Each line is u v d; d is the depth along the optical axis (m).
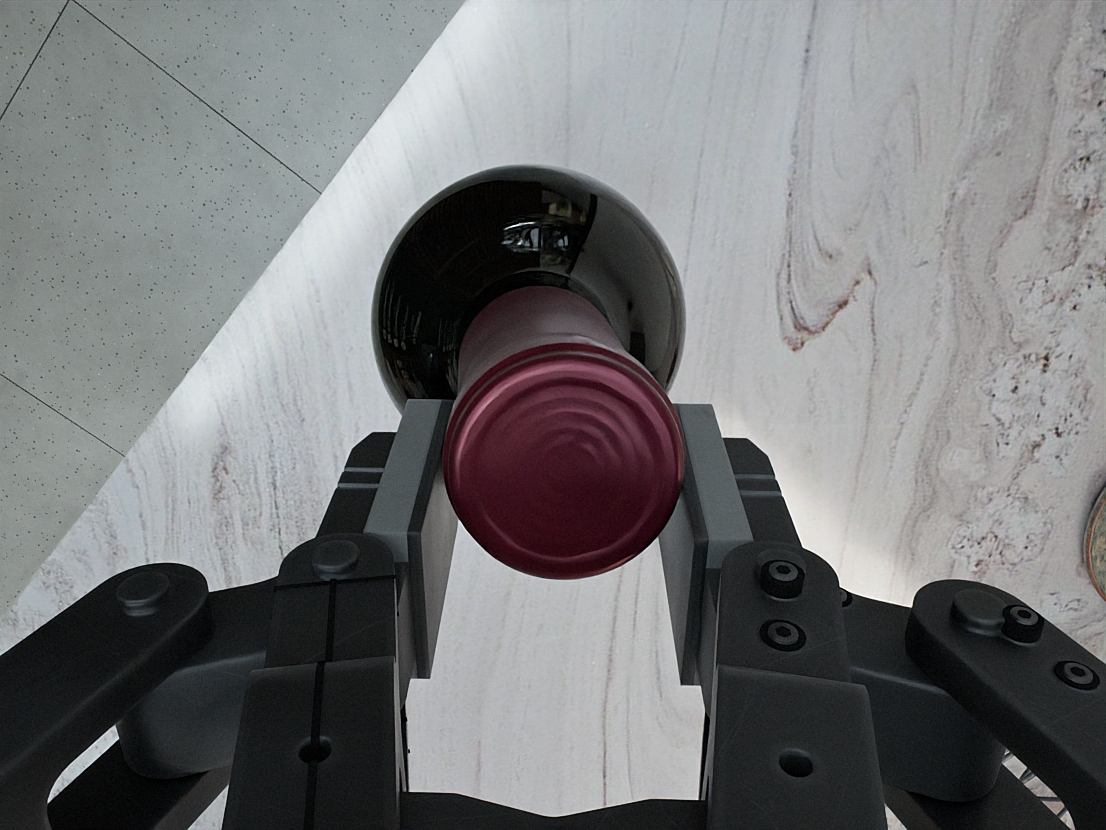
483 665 0.722
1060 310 0.615
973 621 0.090
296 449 0.657
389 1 1.386
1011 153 0.579
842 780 0.068
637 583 0.694
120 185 1.487
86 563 0.692
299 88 1.431
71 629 0.090
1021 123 0.573
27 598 0.704
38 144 1.466
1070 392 0.636
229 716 0.097
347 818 0.065
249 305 0.620
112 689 0.085
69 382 1.609
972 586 0.096
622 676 0.724
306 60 1.417
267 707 0.075
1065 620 0.701
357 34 1.403
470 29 0.557
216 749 0.098
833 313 0.617
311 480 0.666
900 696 0.092
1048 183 0.586
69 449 1.655
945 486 0.662
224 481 0.667
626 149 0.581
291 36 1.405
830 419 0.645
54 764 0.080
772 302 0.615
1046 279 0.608
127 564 0.692
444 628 0.710
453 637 0.713
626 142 0.579
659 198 0.591
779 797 0.067
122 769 0.100
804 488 0.664
